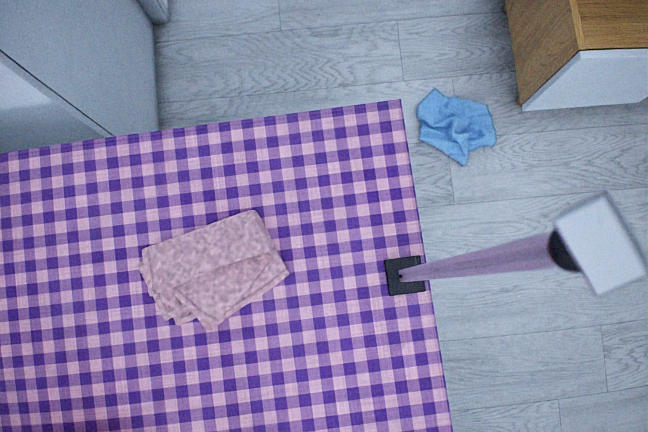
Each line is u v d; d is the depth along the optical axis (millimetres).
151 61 1702
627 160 1703
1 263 966
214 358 945
